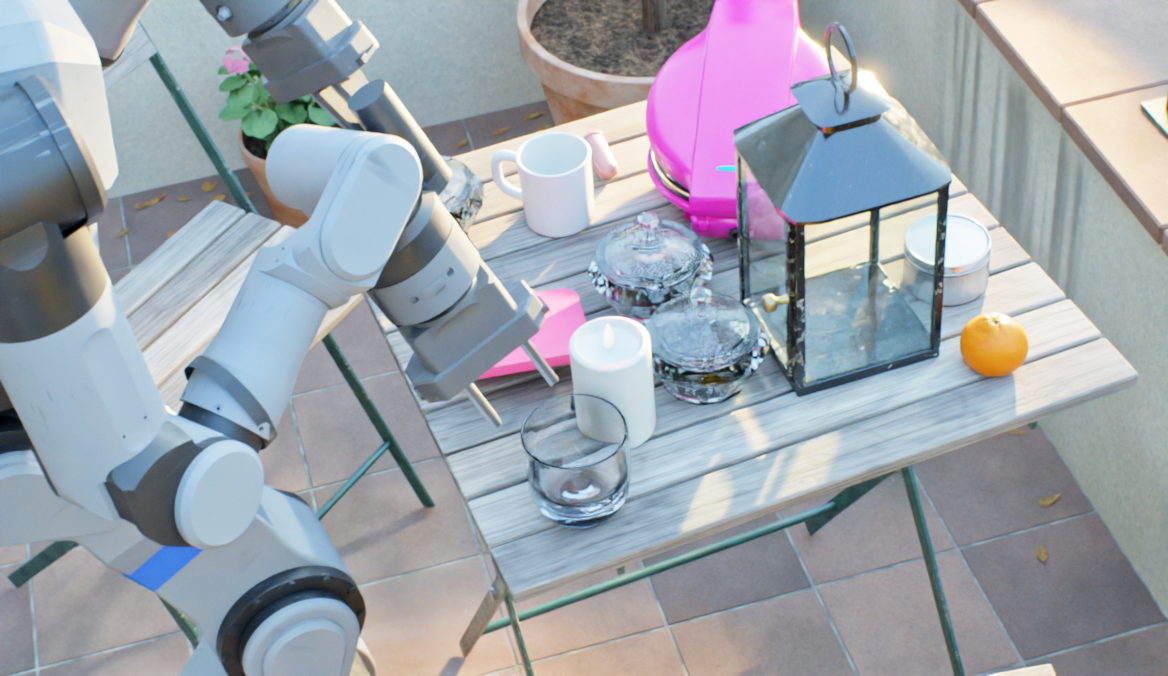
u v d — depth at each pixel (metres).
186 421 1.366
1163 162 2.233
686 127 1.884
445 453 1.729
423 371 1.533
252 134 2.954
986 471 2.641
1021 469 2.638
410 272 1.450
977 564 2.520
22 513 1.522
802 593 2.509
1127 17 2.462
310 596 1.747
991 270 1.847
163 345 2.267
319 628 1.743
